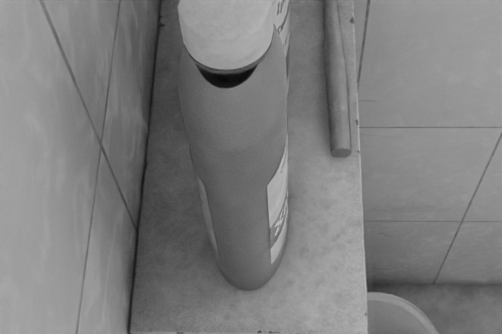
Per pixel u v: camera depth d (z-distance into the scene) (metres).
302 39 0.523
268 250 0.405
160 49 0.524
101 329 0.378
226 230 0.372
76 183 0.333
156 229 0.463
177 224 0.464
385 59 0.935
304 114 0.496
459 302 1.568
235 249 0.389
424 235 1.380
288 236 0.458
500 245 1.410
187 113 0.309
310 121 0.493
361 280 0.444
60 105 0.310
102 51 0.379
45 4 0.291
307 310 0.437
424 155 1.133
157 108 0.502
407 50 0.919
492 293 1.574
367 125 1.065
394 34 0.893
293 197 0.469
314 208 0.465
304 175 0.476
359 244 0.454
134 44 0.456
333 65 0.497
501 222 1.325
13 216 0.258
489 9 0.852
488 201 1.257
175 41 0.526
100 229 0.376
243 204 0.345
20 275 0.264
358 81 0.976
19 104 0.263
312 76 0.509
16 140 0.260
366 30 0.888
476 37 0.894
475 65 0.941
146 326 0.436
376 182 1.210
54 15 0.302
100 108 0.375
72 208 0.327
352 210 0.464
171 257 0.455
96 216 0.368
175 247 0.458
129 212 0.443
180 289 0.446
